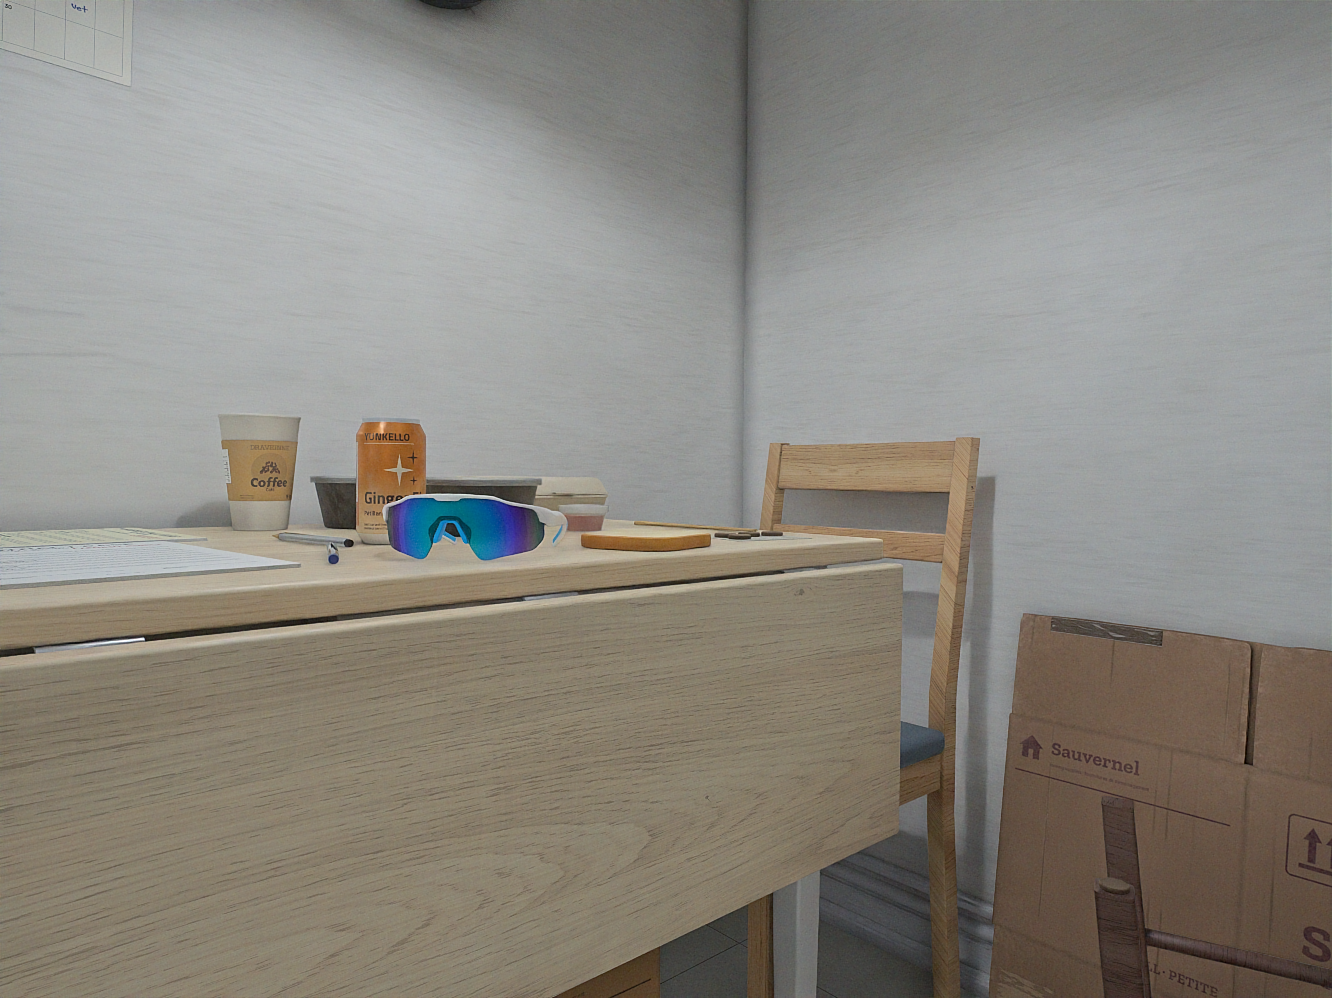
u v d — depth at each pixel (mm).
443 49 1305
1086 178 1258
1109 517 1241
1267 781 1070
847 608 886
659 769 719
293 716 520
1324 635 1058
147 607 490
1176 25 1169
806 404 1646
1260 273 1101
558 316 1458
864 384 1548
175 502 1083
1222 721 1112
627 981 994
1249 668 1098
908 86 1473
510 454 1403
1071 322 1277
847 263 1572
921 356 1462
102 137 1021
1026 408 1329
